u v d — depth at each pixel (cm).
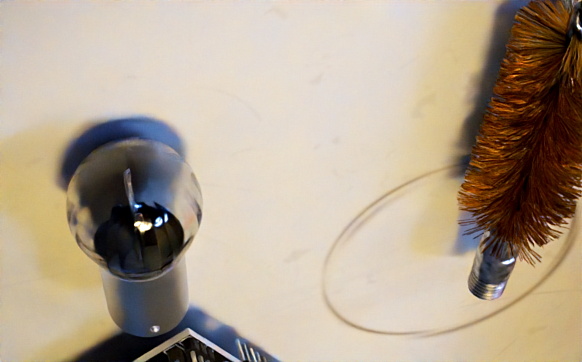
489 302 28.6
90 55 20.1
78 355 26.0
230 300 26.0
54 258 23.6
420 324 28.5
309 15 20.7
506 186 23.4
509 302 28.8
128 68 20.5
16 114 20.6
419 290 27.5
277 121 22.4
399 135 23.5
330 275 26.2
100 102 20.9
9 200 22.1
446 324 28.8
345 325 27.8
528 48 21.0
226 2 20.0
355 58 21.7
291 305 26.7
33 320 24.8
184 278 22.9
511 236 23.3
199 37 20.4
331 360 28.7
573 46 20.7
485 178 23.3
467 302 28.4
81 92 20.7
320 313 27.2
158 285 22.1
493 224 24.2
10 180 21.7
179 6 19.8
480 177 23.3
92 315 25.1
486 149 23.0
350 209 24.8
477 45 22.3
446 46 22.1
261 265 25.4
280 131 22.6
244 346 26.9
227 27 20.4
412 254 26.4
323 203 24.4
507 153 22.4
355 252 25.9
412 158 24.1
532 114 22.3
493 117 22.8
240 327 26.8
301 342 27.8
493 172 24.0
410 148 23.9
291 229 24.8
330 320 27.5
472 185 23.9
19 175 21.7
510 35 22.3
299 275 25.9
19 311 24.4
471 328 29.2
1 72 19.9
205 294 25.6
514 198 22.5
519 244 24.3
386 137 23.5
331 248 25.5
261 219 24.3
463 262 27.1
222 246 24.6
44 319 24.8
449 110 23.4
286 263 25.5
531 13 22.0
